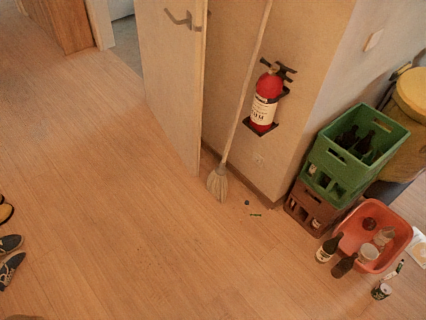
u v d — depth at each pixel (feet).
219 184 6.312
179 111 6.169
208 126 7.016
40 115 7.965
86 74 8.980
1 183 6.745
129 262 5.853
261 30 4.226
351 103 5.548
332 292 5.681
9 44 9.674
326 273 5.881
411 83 5.329
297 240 6.246
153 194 6.734
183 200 6.677
